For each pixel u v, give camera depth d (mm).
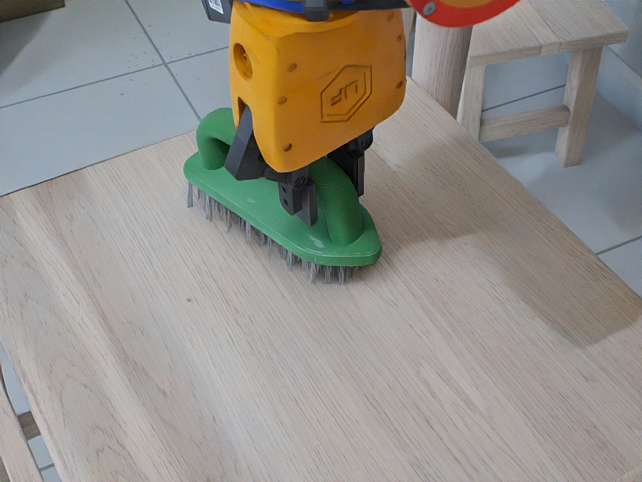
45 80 1551
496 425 581
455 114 965
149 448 566
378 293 652
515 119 1349
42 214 700
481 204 714
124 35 1641
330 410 587
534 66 1598
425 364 612
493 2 362
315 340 624
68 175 729
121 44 1623
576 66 1325
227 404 588
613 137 1474
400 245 684
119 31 1649
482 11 362
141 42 1628
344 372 607
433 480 554
